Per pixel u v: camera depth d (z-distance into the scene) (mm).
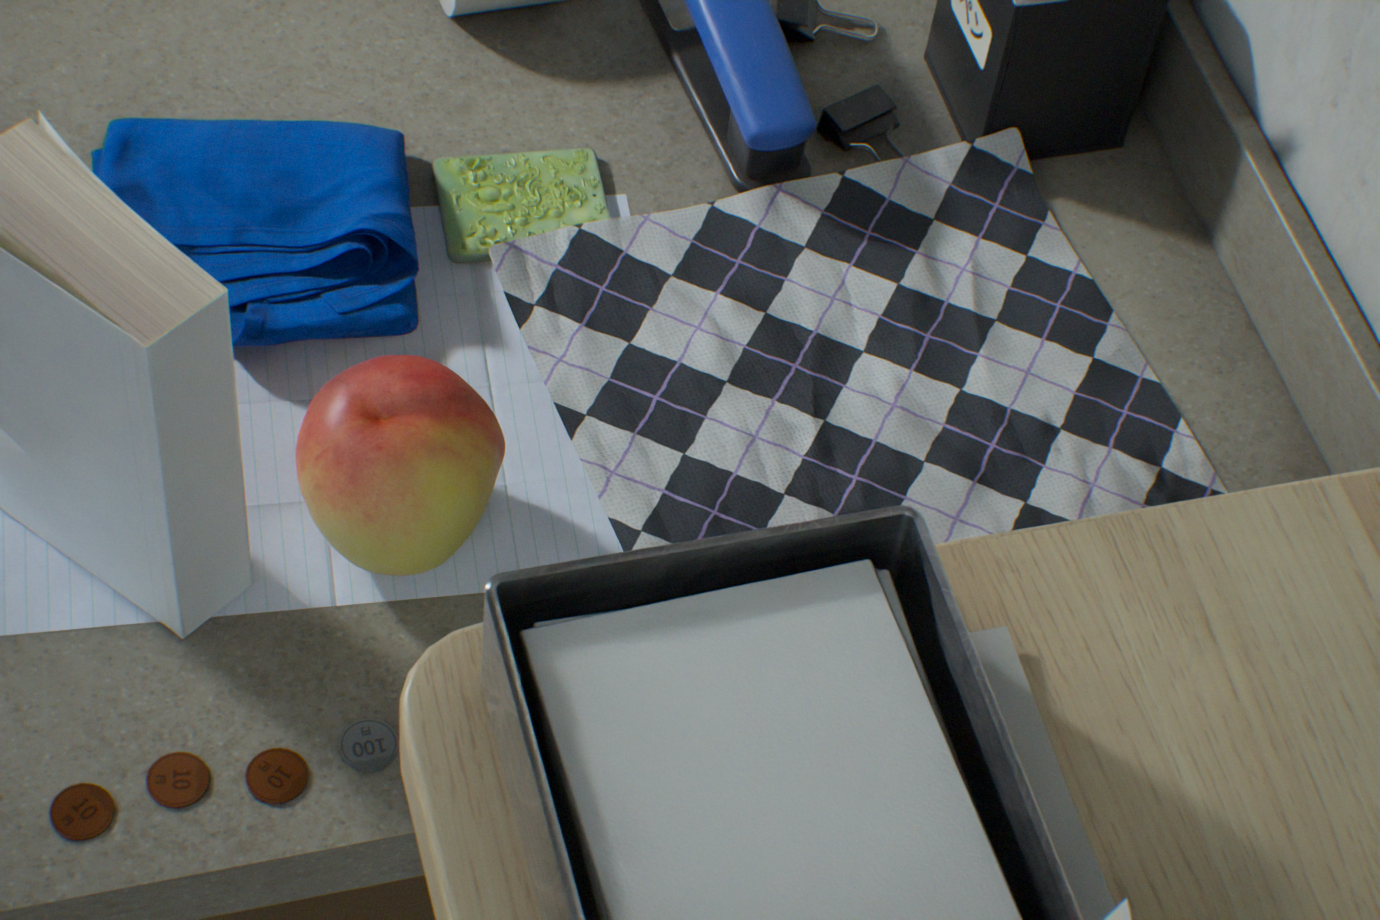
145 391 853
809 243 1125
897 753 688
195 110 1141
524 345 1076
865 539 732
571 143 1151
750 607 712
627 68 1184
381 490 945
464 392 968
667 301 1097
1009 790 683
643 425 1054
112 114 1135
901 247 1129
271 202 1088
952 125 1181
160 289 847
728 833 668
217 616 979
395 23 1188
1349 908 718
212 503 927
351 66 1168
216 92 1149
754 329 1092
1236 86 1131
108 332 842
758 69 1121
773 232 1126
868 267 1120
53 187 870
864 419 1067
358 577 996
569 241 1105
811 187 1139
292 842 923
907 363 1088
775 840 668
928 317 1106
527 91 1168
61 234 858
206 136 1108
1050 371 1093
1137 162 1178
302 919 962
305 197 1089
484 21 1194
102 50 1159
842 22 1217
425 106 1156
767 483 1042
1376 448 1032
